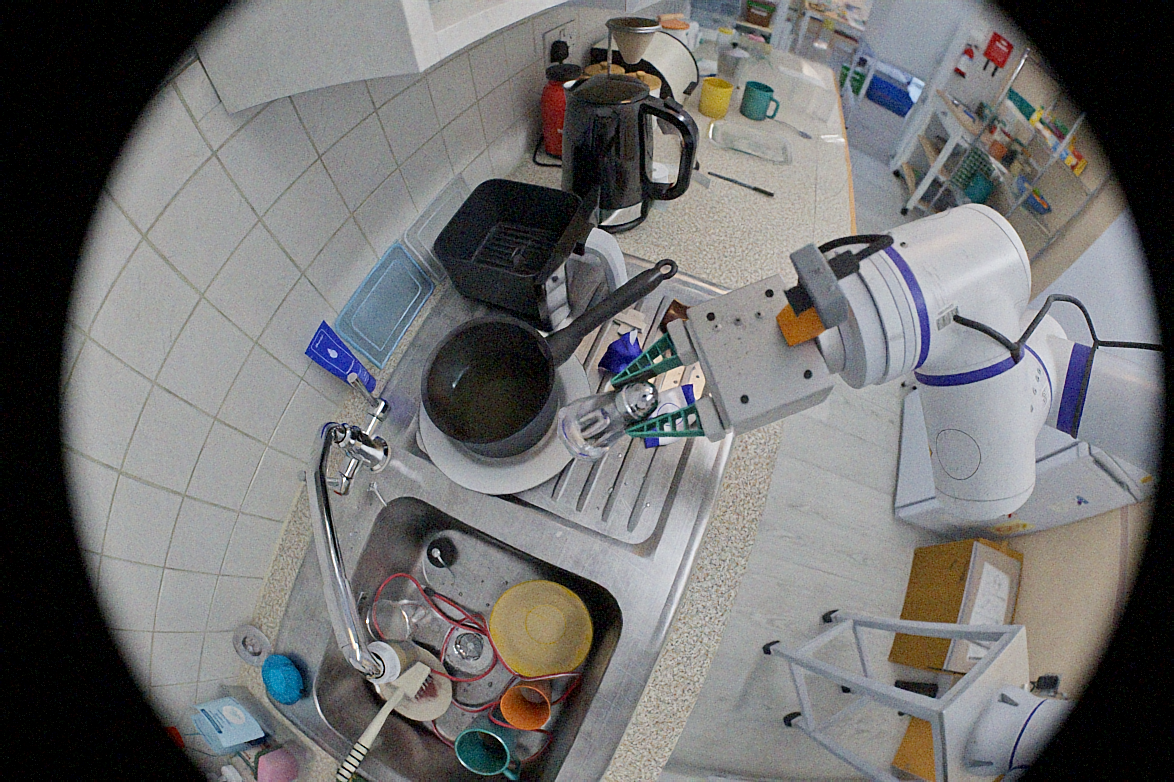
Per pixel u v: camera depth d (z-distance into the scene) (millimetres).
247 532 368
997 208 1393
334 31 114
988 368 180
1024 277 159
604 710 380
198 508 281
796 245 665
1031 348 205
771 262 643
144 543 195
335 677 398
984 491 199
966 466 209
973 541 959
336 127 312
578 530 467
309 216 343
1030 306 769
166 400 223
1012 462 181
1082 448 483
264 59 125
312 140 292
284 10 91
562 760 365
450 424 487
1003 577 866
